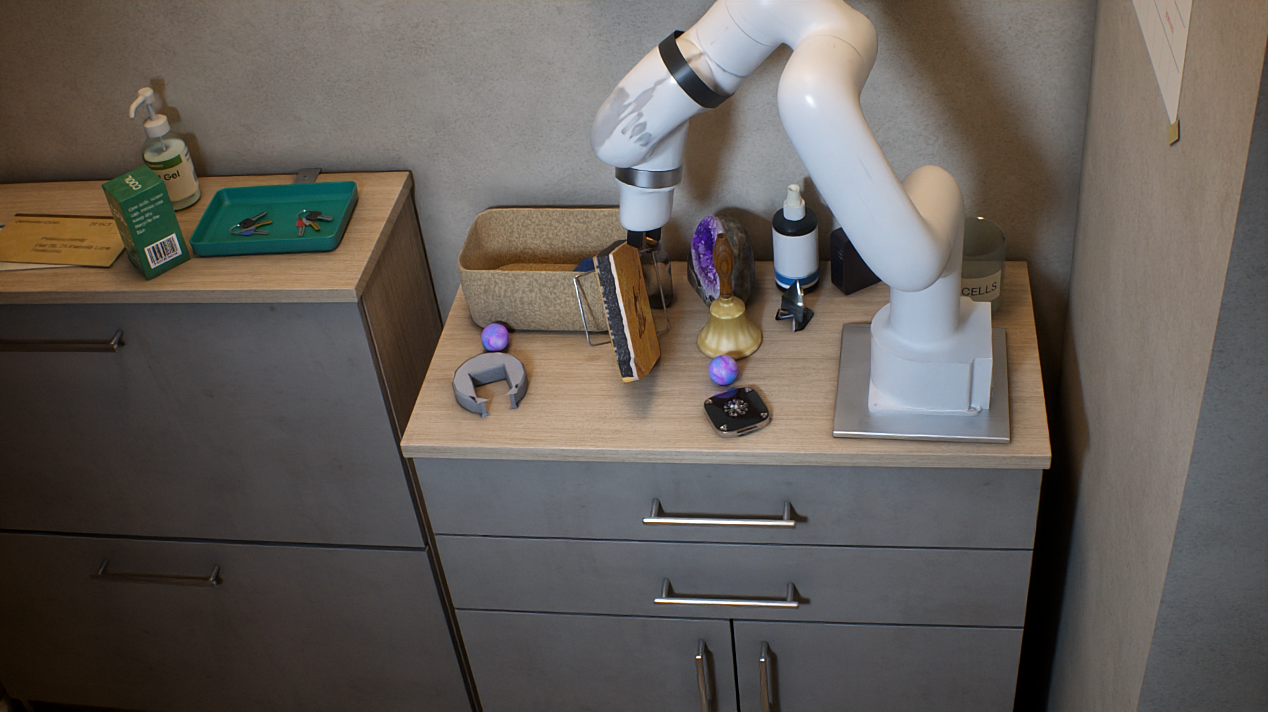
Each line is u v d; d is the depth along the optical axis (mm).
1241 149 974
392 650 2168
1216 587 1229
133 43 1840
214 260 1783
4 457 2012
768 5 1409
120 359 1850
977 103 1734
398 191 1863
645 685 1958
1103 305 1594
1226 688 1314
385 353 1831
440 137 1873
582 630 1899
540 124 1840
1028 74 1699
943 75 1716
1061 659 1906
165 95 1887
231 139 1919
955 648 1823
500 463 1718
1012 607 1760
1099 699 1573
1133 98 1397
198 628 2206
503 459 1697
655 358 1742
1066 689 1848
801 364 1742
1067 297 1898
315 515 1993
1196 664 1297
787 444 1635
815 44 1387
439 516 1794
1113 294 1526
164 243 1755
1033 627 2253
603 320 1808
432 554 2038
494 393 1760
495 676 1992
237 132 1910
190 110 1897
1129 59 1416
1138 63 1367
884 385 1648
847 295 1838
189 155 1870
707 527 1740
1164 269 1249
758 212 1881
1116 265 1506
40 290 1776
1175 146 1198
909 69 1718
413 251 1938
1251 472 1139
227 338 1799
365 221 1815
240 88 1864
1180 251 1181
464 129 1860
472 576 1859
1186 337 1157
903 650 1839
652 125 1492
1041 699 2120
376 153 1903
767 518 1716
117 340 1803
